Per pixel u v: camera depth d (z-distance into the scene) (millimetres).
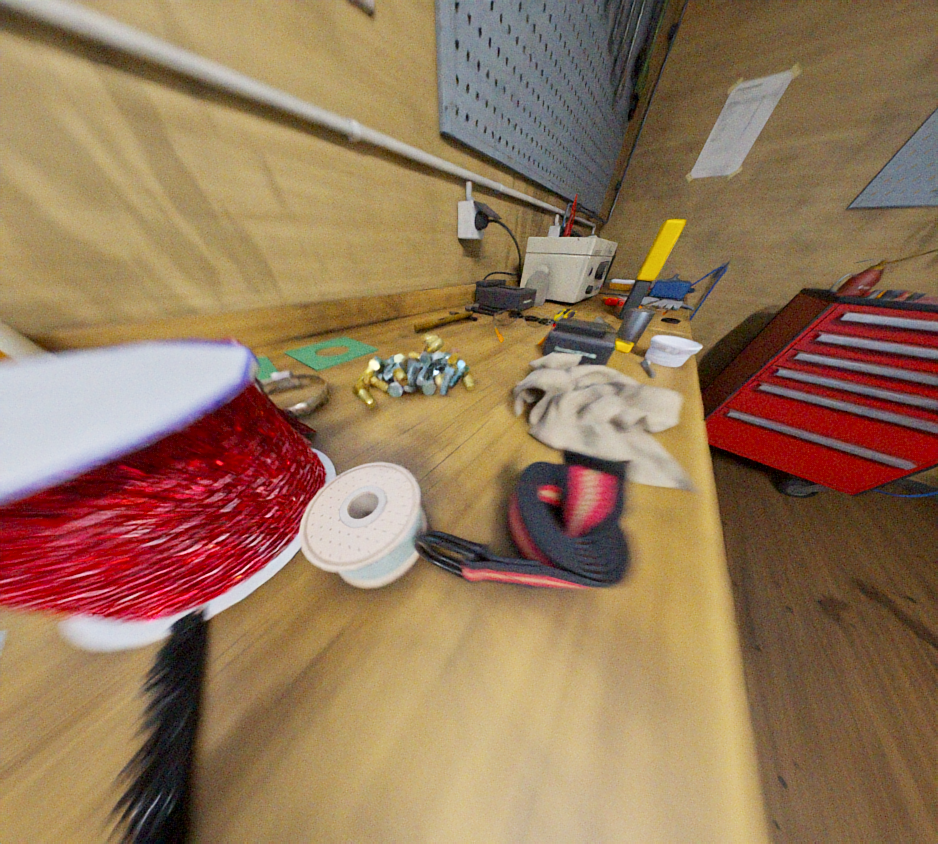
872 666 694
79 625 104
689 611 117
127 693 90
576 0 566
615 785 78
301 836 69
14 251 224
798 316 946
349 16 316
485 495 168
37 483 53
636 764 81
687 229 1288
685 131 1134
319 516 107
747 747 570
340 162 377
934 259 922
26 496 59
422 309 619
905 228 927
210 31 248
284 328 399
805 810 507
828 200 997
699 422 254
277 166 328
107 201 247
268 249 359
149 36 227
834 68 864
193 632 100
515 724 87
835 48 846
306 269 407
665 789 77
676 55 1049
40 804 72
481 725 87
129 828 65
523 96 574
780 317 1071
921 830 493
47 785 74
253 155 307
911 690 657
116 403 79
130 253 271
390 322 542
